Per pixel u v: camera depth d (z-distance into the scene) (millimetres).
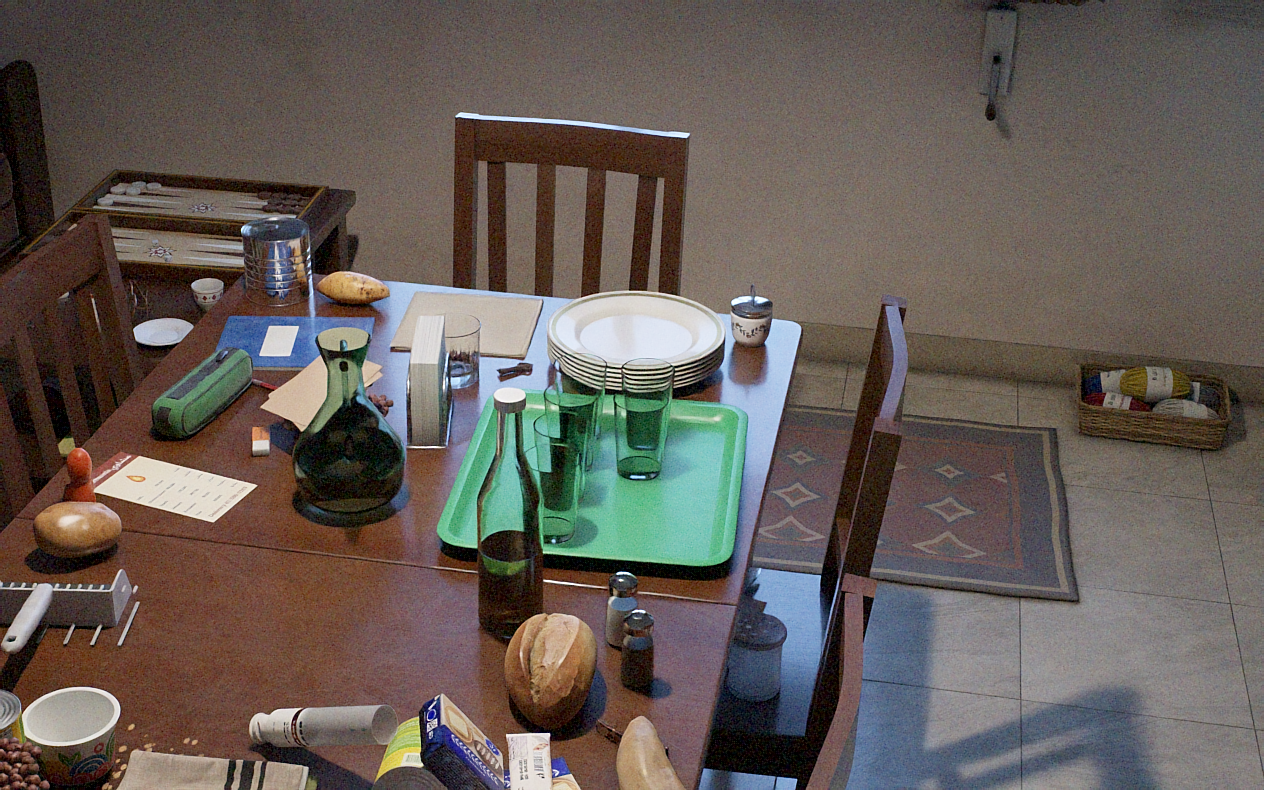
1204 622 3485
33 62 4488
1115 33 3985
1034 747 3135
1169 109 4038
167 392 2465
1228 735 3177
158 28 4387
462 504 2295
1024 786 3042
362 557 2208
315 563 2193
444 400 2429
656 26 4163
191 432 2453
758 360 2710
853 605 1858
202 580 2154
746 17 4116
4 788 1646
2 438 2473
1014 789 3035
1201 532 3777
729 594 2155
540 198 3213
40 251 2606
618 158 3153
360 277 2828
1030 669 3336
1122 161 4109
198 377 2496
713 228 4361
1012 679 3307
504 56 4261
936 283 4321
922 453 4033
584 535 2258
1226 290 4200
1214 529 3789
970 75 4084
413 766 1719
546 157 3183
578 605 2127
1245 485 3955
